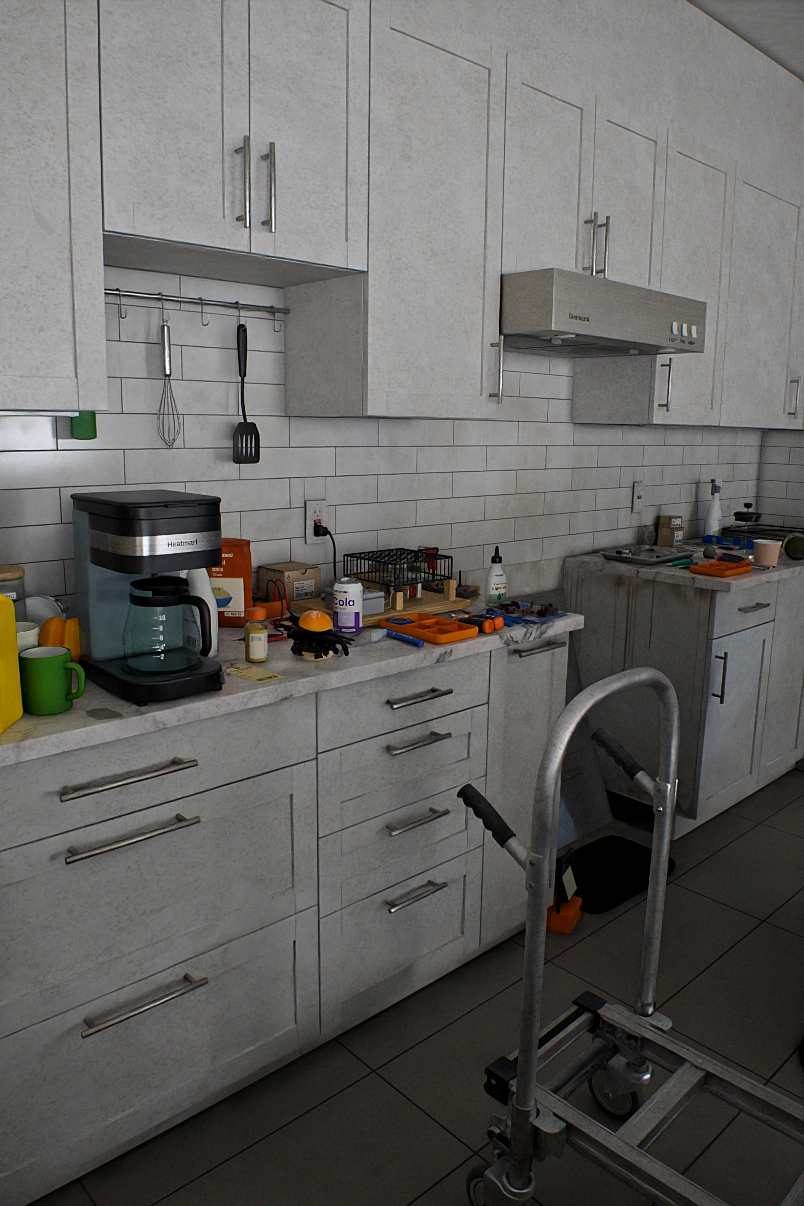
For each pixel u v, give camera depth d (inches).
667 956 89.97
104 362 61.46
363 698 69.16
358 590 74.51
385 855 74.17
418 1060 74.52
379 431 96.62
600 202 96.69
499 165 85.06
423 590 91.94
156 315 76.89
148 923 59.13
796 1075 72.46
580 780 119.32
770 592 117.52
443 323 83.69
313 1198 60.23
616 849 110.87
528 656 82.87
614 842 112.70
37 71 55.39
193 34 62.18
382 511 98.74
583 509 124.70
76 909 55.28
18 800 51.28
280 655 68.86
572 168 93.11
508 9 83.75
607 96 96.08
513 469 112.99
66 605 75.41
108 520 54.64
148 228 62.05
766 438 158.75
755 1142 65.29
